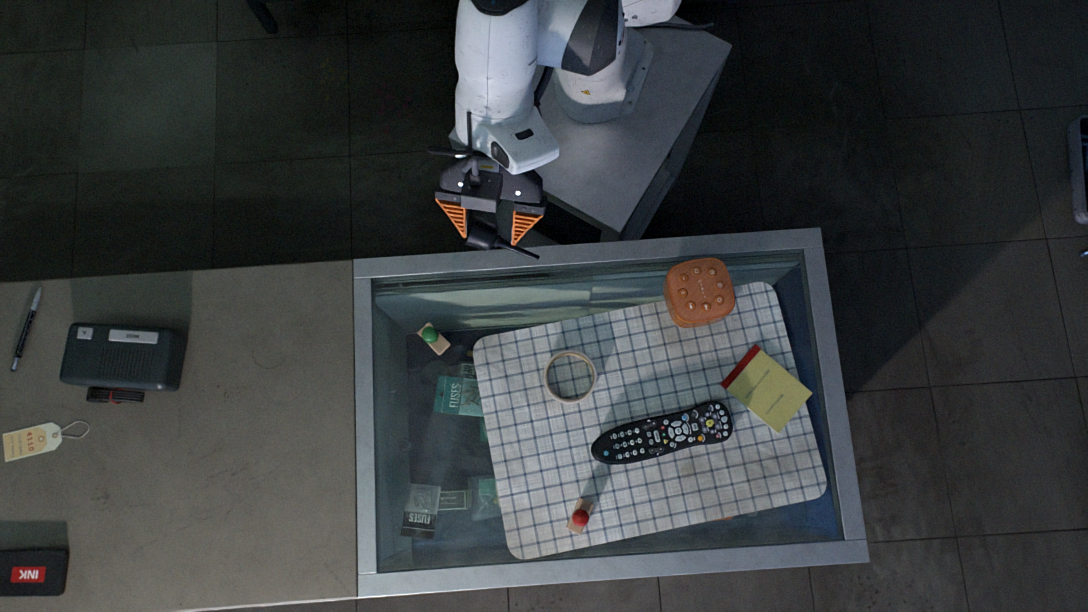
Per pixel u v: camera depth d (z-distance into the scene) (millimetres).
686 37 1590
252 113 2408
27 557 1240
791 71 2425
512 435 1288
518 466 1277
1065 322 2257
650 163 1534
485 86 834
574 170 1532
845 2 2472
